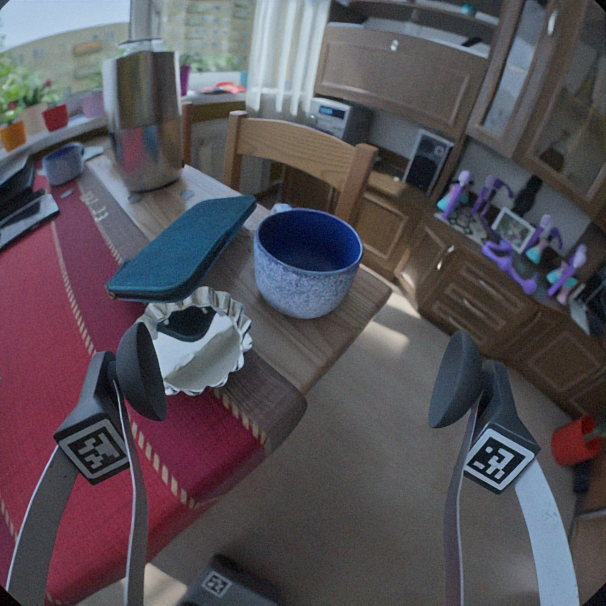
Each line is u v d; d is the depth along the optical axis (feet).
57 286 0.677
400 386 3.279
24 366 0.465
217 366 0.596
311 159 1.356
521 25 1.479
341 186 1.325
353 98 3.423
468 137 2.915
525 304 2.629
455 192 2.960
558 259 3.091
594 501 1.447
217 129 3.653
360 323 0.795
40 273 0.697
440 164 3.397
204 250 0.676
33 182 1.154
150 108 0.837
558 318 2.529
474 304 3.217
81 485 0.340
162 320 0.653
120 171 1.052
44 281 0.678
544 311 2.515
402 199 3.530
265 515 2.027
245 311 0.758
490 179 3.189
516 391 3.372
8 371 0.433
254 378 0.615
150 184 1.129
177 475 0.423
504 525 1.868
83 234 0.881
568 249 3.047
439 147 3.244
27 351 0.497
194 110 3.388
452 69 2.211
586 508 1.506
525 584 1.100
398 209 3.695
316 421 2.832
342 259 0.829
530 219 3.393
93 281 0.726
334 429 2.790
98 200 1.073
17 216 0.868
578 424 2.275
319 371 0.669
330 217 0.783
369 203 3.979
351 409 2.986
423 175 3.683
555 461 2.429
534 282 2.406
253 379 0.613
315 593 1.454
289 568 1.645
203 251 0.672
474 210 3.696
